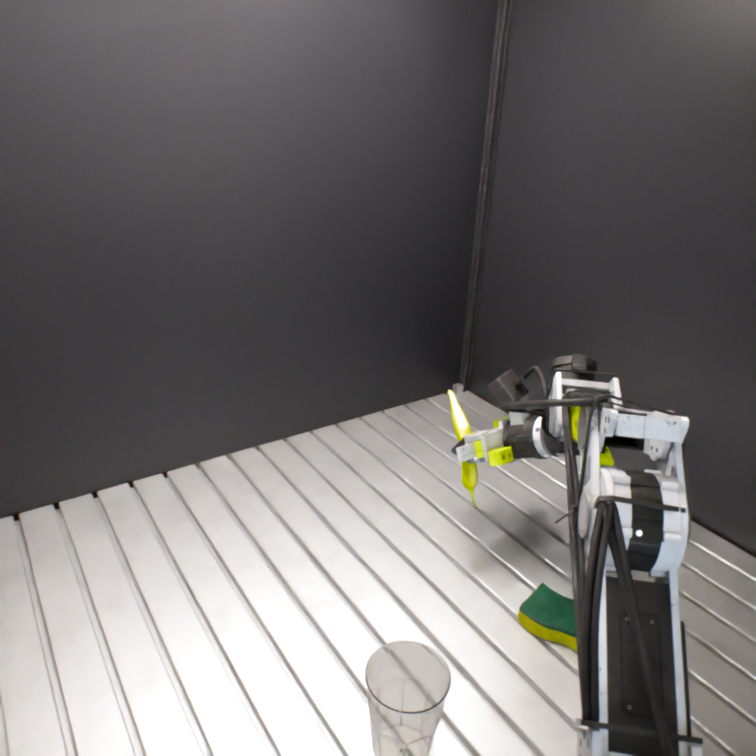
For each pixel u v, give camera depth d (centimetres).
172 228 95.9
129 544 93.2
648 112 96.4
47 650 76.8
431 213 123.0
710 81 87.9
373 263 119.6
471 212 128.8
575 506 56.4
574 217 111.9
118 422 102.5
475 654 77.5
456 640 79.4
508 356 133.2
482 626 81.6
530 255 122.3
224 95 93.0
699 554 96.3
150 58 85.7
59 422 97.1
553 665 76.4
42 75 79.6
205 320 104.6
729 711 71.5
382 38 103.8
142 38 84.3
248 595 84.9
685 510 50.0
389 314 126.5
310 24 96.3
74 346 94.2
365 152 109.8
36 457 97.1
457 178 123.5
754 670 76.8
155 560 90.3
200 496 104.7
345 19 99.1
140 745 66.3
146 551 91.9
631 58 96.9
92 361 96.5
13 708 68.2
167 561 90.2
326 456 117.6
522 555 94.5
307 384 121.4
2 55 76.5
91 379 97.4
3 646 75.6
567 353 119.6
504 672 75.2
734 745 67.7
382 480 111.2
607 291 109.3
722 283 92.4
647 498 50.6
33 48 78.0
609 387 79.5
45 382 93.7
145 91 86.9
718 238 91.5
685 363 99.9
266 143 99.3
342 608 83.5
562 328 119.4
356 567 90.7
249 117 96.3
